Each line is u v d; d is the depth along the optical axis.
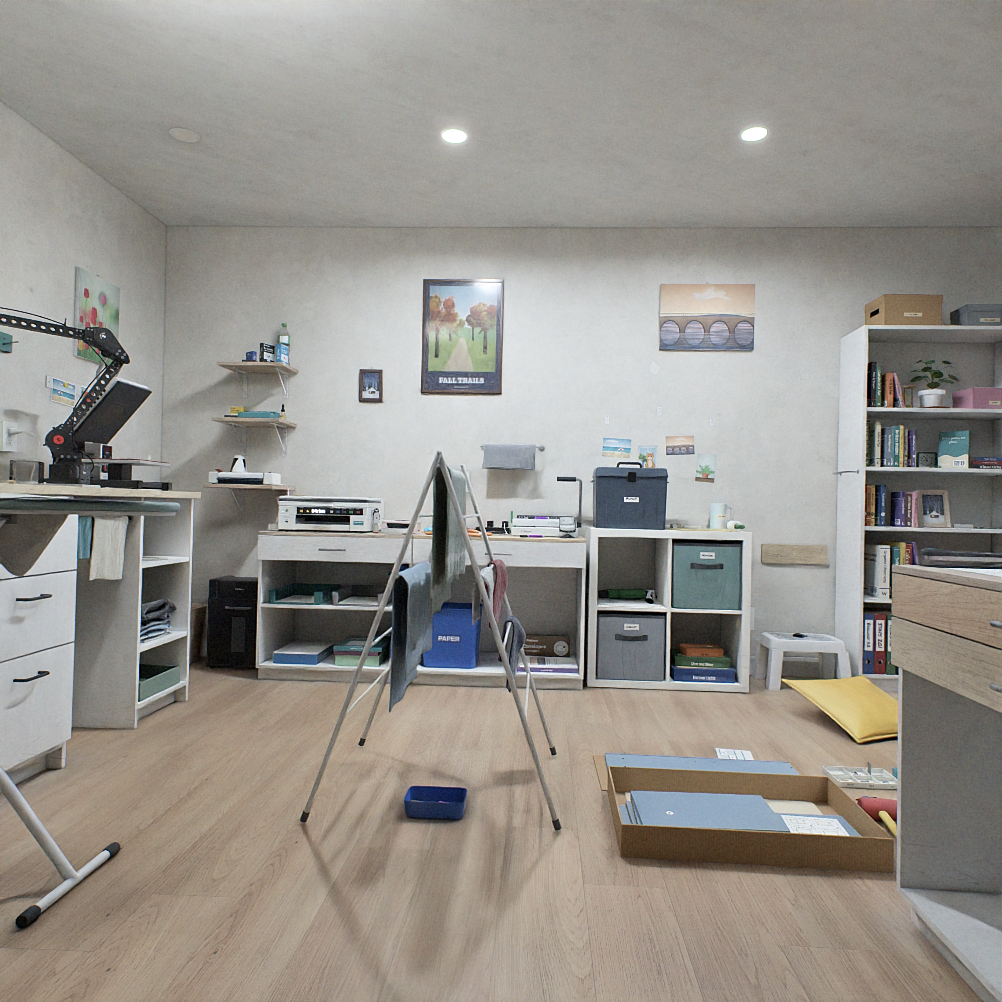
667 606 3.390
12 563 1.771
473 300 3.850
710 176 3.226
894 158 3.037
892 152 2.988
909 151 2.978
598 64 2.435
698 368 3.795
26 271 2.905
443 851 1.762
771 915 1.520
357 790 2.124
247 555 3.909
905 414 3.559
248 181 3.383
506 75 2.508
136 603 2.654
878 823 1.986
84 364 3.276
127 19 2.273
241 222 3.880
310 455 3.898
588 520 3.816
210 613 3.639
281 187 3.437
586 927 1.459
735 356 3.786
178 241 3.949
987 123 2.761
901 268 3.748
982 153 2.986
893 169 3.133
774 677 3.442
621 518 3.456
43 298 3.005
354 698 3.122
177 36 2.347
